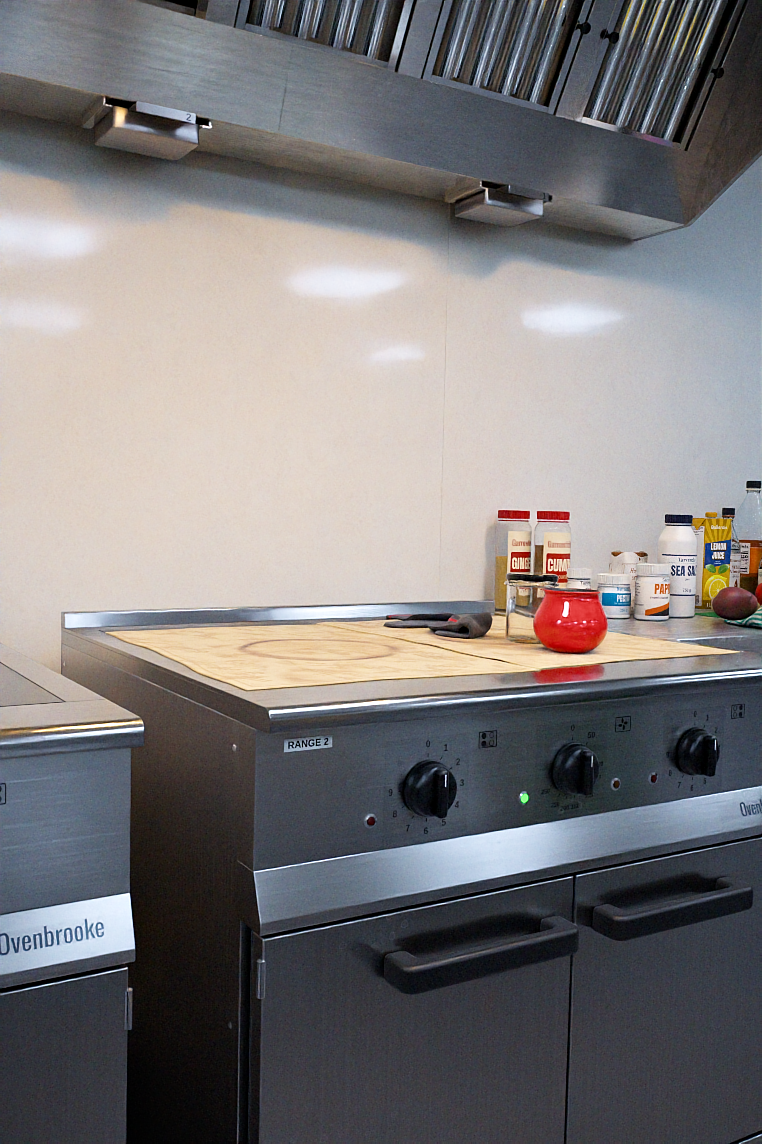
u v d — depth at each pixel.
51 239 1.851
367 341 2.187
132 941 1.082
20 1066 1.033
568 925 1.338
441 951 1.286
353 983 1.224
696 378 2.681
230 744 1.216
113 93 1.722
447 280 2.277
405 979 1.206
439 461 2.298
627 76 2.166
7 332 1.824
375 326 2.195
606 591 2.190
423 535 2.289
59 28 1.646
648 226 2.417
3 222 1.809
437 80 1.978
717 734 1.535
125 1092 1.091
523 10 1.985
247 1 1.757
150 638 1.682
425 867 1.273
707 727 1.523
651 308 2.587
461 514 2.337
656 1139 1.502
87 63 1.685
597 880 1.411
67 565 1.902
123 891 1.091
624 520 2.587
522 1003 1.358
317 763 1.198
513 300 2.372
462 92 2.008
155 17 1.704
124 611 1.857
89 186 1.879
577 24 2.038
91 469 1.913
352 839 1.229
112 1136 1.086
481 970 1.252
